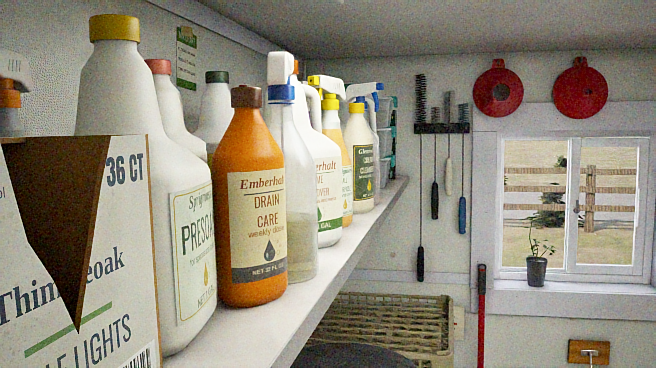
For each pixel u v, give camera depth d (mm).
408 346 1485
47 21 702
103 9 820
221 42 1257
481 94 1767
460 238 1911
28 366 256
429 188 1915
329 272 706
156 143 463
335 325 1804
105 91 450
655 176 1842
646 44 1629
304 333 537
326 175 823
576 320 1854
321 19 1306
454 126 1856
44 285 268
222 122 980
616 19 1295
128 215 347
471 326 1940
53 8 712
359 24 1366
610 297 1805
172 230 435
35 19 680
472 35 1513
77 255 389
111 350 326
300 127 825
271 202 580
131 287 350
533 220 1877
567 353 1874
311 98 885
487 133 1834
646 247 1876
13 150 389
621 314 1803
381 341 1664
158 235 428
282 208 598
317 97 886
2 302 240
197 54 1137
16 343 248
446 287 1943
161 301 434
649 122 1713
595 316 1823
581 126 1762
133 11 900
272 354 457
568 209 1937
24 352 253
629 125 1728
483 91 1756
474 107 1832
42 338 266
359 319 1726
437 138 1888
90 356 305
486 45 1673
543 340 1888
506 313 1890
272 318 543
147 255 370
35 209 391
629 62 1720
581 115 1734
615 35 1495
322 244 833
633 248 1895
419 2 1149
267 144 577
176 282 441
